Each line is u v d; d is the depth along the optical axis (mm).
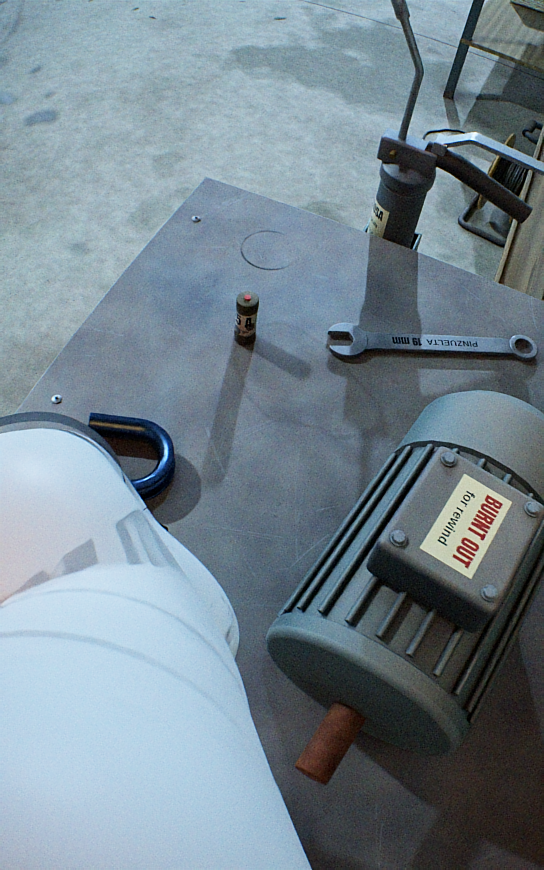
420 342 743
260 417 655
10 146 2080
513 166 2139
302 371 695
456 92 2851
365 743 513
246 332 681
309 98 2571
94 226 1949
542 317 821
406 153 771
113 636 107
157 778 63
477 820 496
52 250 1862
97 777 58
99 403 621
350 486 636
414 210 825
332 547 478
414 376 725
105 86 2372
